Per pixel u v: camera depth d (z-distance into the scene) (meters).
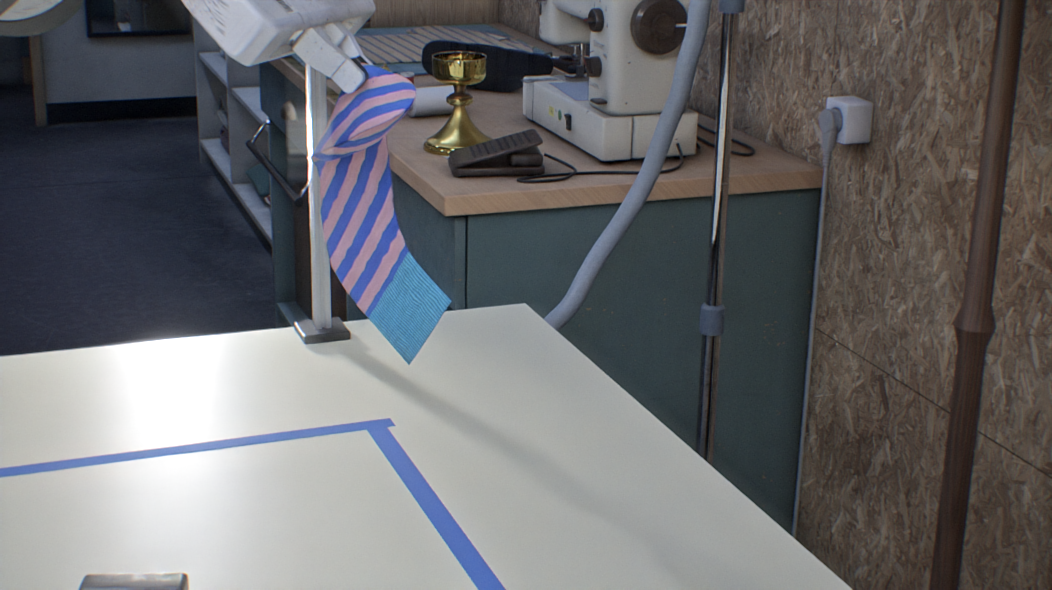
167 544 1.436
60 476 1.570
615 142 2.474
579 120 2.552
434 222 2.420
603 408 1.766
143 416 1.720
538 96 2.724
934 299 2.242
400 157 2.514
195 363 1.878
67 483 1.555
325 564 1.405
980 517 2.185
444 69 2.500
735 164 2.510
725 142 2.090
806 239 2.534
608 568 1.408
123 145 6.403
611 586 1.376
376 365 1.882
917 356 2.297
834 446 2.549
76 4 1.118
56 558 1.407
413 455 1.634
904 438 2.350
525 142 2.402
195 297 4.564
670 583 1.383
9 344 4.163
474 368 1.879
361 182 1.100
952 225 2.184
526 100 2.786
